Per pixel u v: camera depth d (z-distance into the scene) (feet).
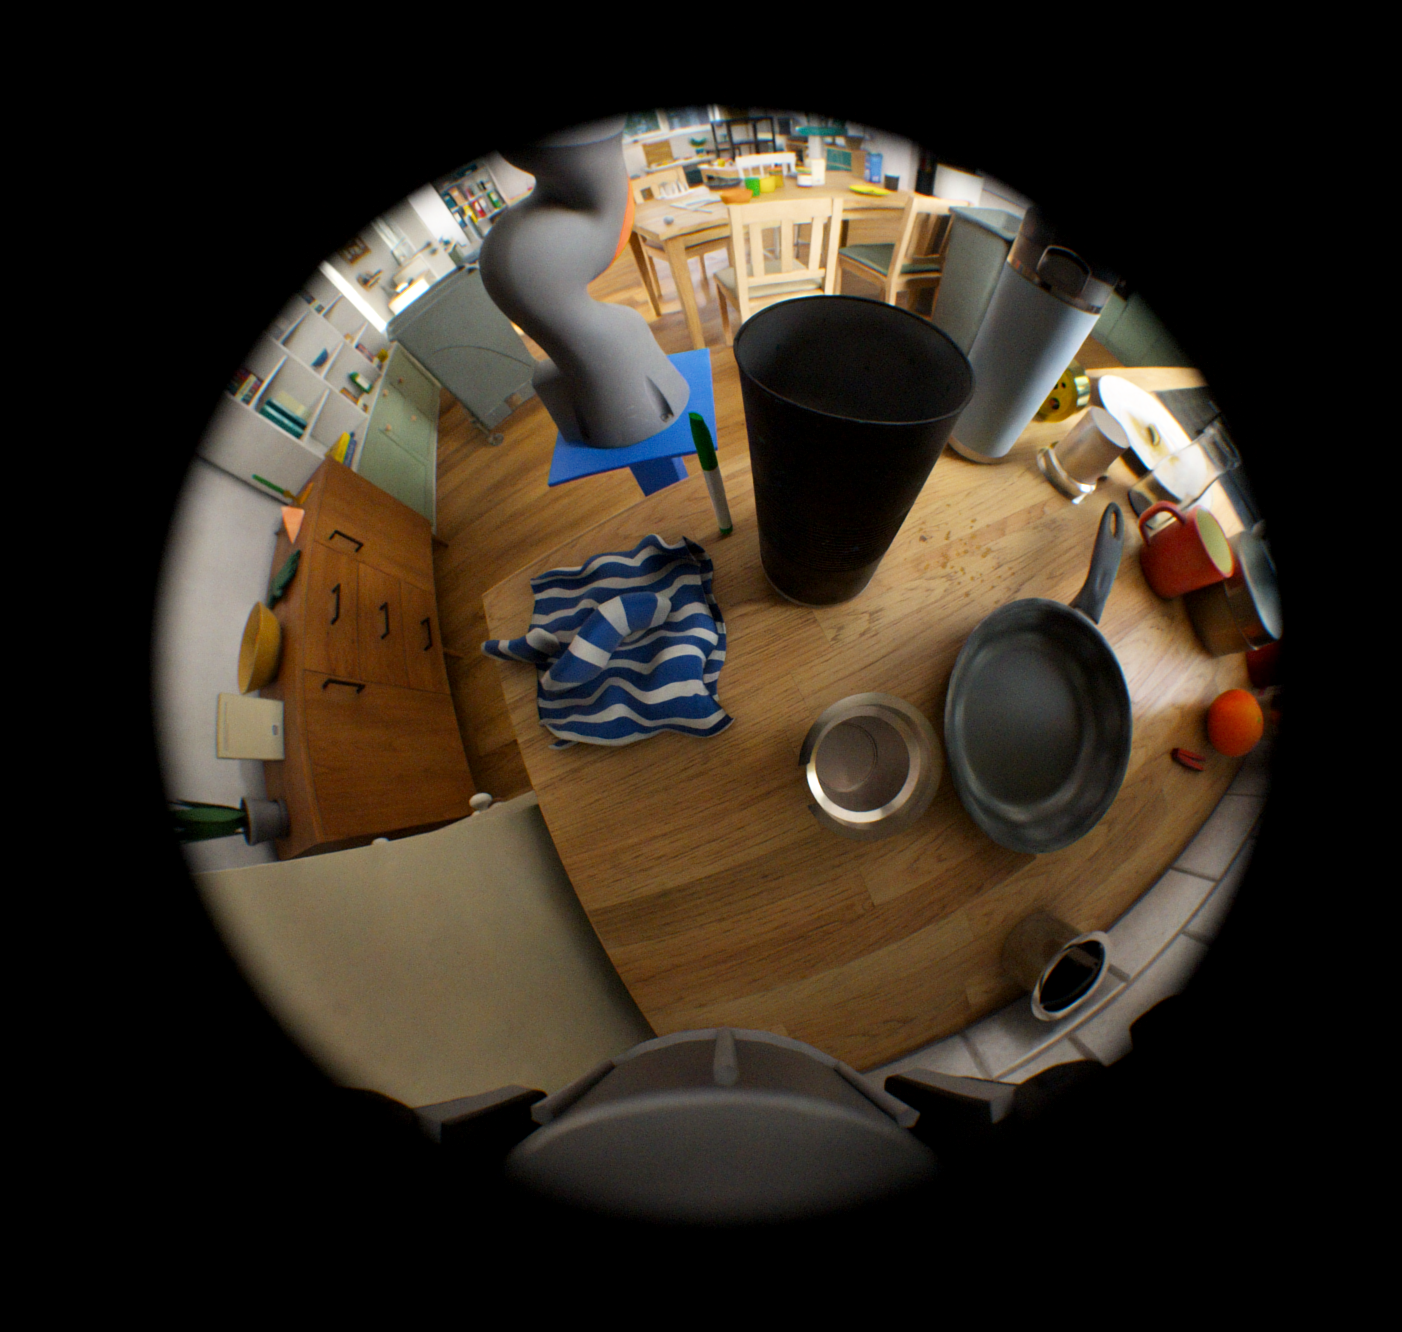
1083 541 0.861
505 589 1.148
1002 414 0.719
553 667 0.867
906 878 0.815
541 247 0.753
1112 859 0.682
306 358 2.570
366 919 0.449
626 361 1.488
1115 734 0.684
